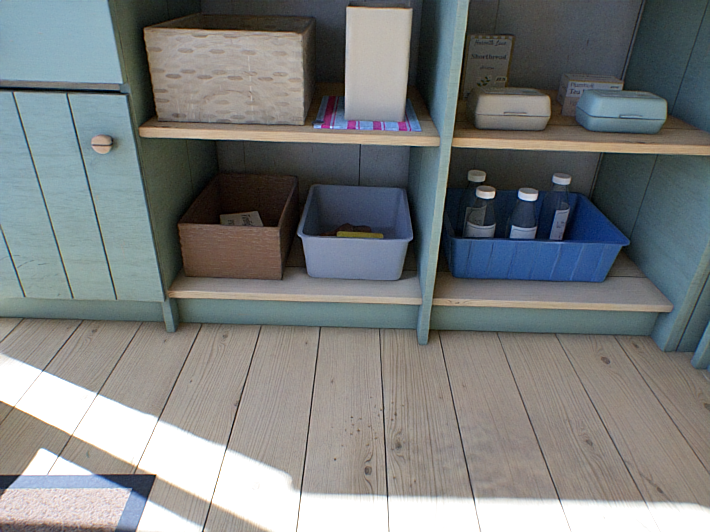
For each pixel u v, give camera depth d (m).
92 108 0.938
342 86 1.385
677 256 1.168
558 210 1.321
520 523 0.820
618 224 1.433
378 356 1.166
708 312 1.159
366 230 1.391
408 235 1.177
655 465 0.927
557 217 1.330
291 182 1.444
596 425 1.006
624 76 1.429
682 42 1.173
